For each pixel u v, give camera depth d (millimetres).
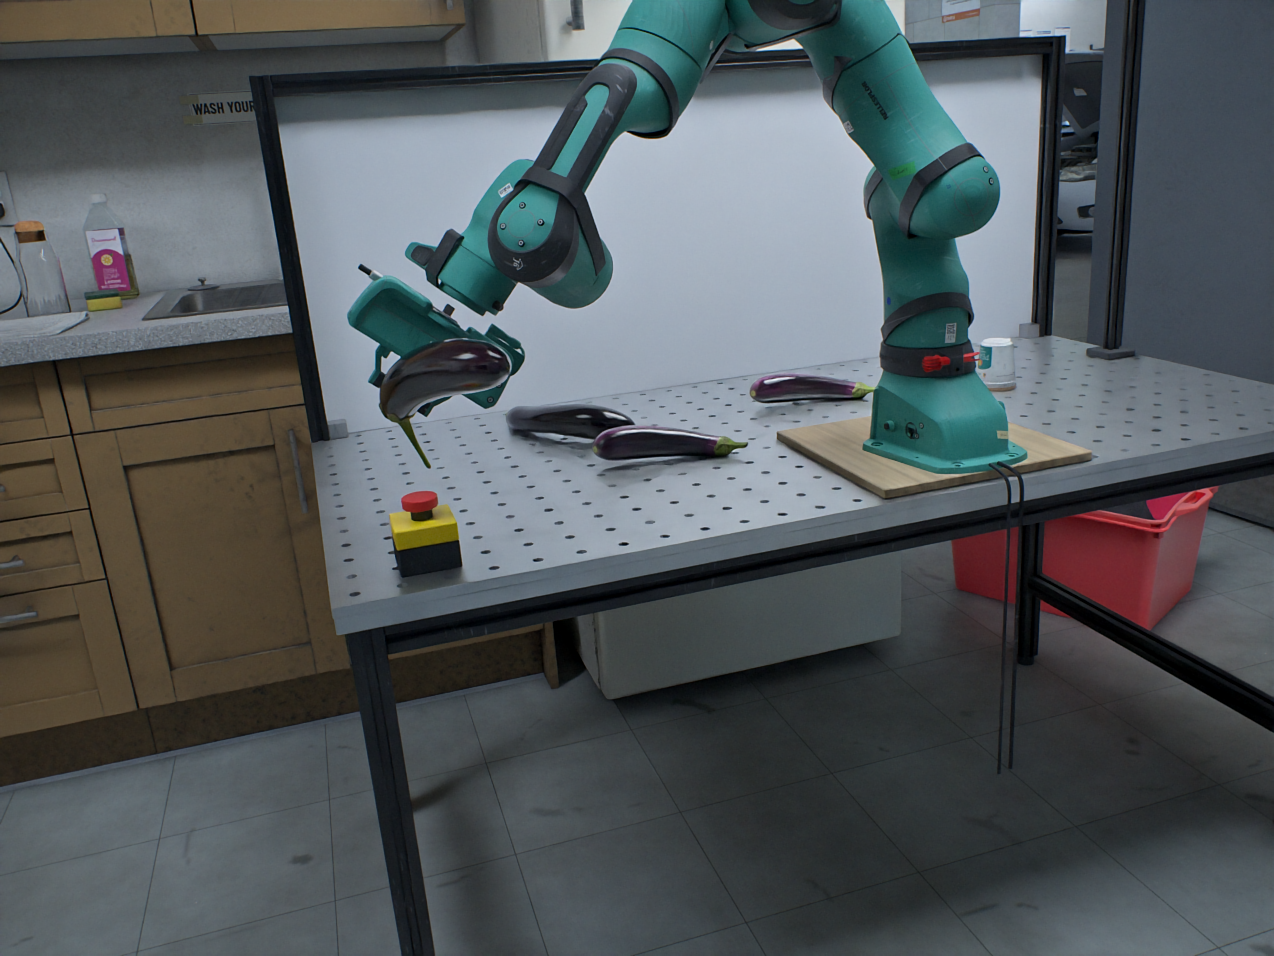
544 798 1991
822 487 1349
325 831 1941
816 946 1585
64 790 2130
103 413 1948
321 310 1714
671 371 1935
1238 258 2901
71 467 1956
